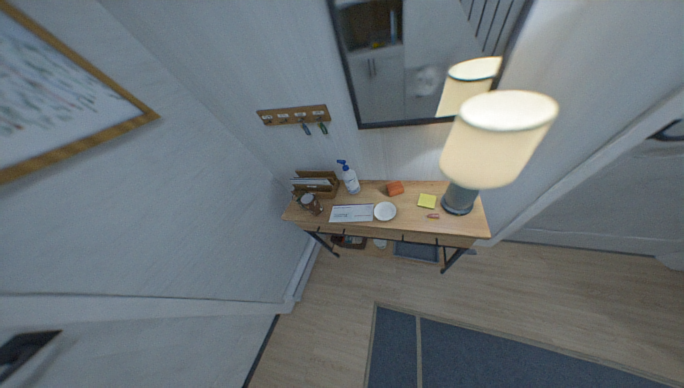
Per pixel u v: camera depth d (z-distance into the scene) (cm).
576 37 38.8
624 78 43.1
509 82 46.4
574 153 59.7
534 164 65.6
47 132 44.7
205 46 53.8
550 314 103.1
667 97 44.9
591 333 96.5
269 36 48.2
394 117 58.1
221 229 79.8
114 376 63.7
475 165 41.1
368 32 42.1
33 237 44.4
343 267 142.2
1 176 40.6
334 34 42.8
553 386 87.5
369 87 51.9
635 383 85.5
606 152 56.4
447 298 115.6
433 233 64.7
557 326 99.7
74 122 47.4
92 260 51.0
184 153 66.8
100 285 52.5
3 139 41.0
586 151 58.5
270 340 120.1
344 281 134.9
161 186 61.7
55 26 46.4
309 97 59.7
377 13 39.4
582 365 90.1
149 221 59.6
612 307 101.5
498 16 36.8
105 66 52.0
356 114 58.7
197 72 61.1
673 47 38.7
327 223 77.1
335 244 123.7
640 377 86.3
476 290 115.7
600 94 46.0
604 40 38.7
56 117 45.5
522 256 123.9
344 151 77.7
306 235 143.2
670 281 105.3
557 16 36.9
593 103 47.6
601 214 91.9
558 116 51.2
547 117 37.0
